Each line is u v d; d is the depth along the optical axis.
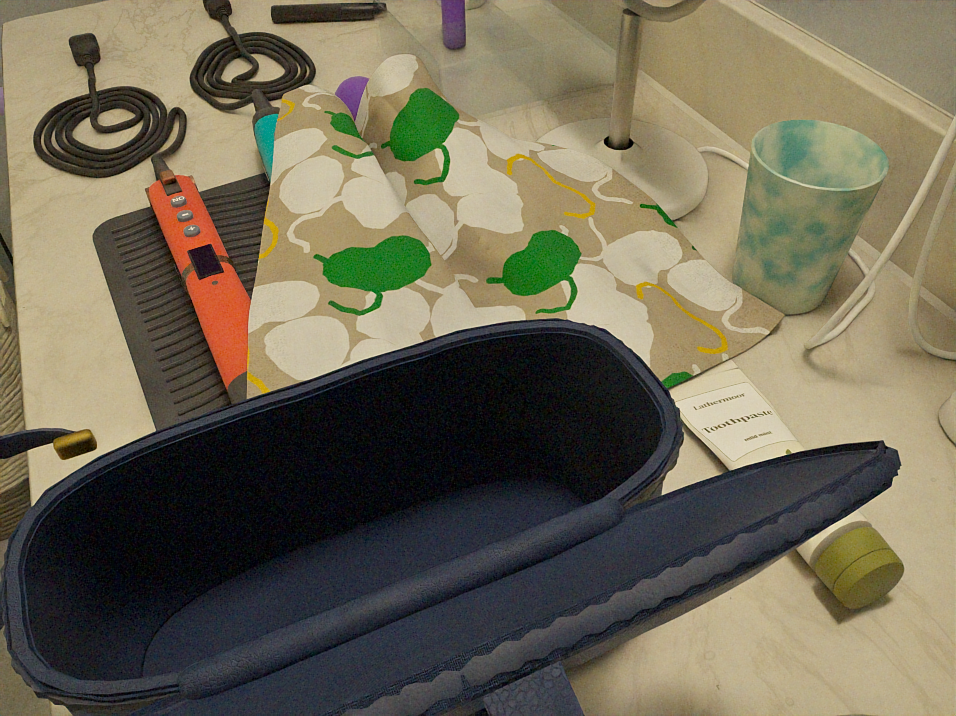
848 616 0.365
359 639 0.240
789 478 0.239
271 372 0.432
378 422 0.354
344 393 0.325
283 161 0.555
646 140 0.619
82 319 0.517
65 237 0.579
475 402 0.373
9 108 0.719
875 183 0.435
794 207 0.447
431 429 0.378
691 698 0.341
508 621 0.219
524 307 0.506
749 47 0.597
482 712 0.163
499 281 0.519
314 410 0.327
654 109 0.691
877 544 0.352
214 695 0.228
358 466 0.373
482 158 0.561
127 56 0.787
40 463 0.435
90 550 0.313
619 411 0.345
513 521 0.398
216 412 0.309
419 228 0.510
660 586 0.158
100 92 0.724
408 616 0.245
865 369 0.473
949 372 0.470
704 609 0.369
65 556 0.298
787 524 0.167
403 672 0.205
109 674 0.327
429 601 0.245
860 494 0.179
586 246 0.535
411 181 0.555
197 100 0.719
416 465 0.393
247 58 0.757
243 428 0.314
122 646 0.342
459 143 0.558
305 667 0.233
